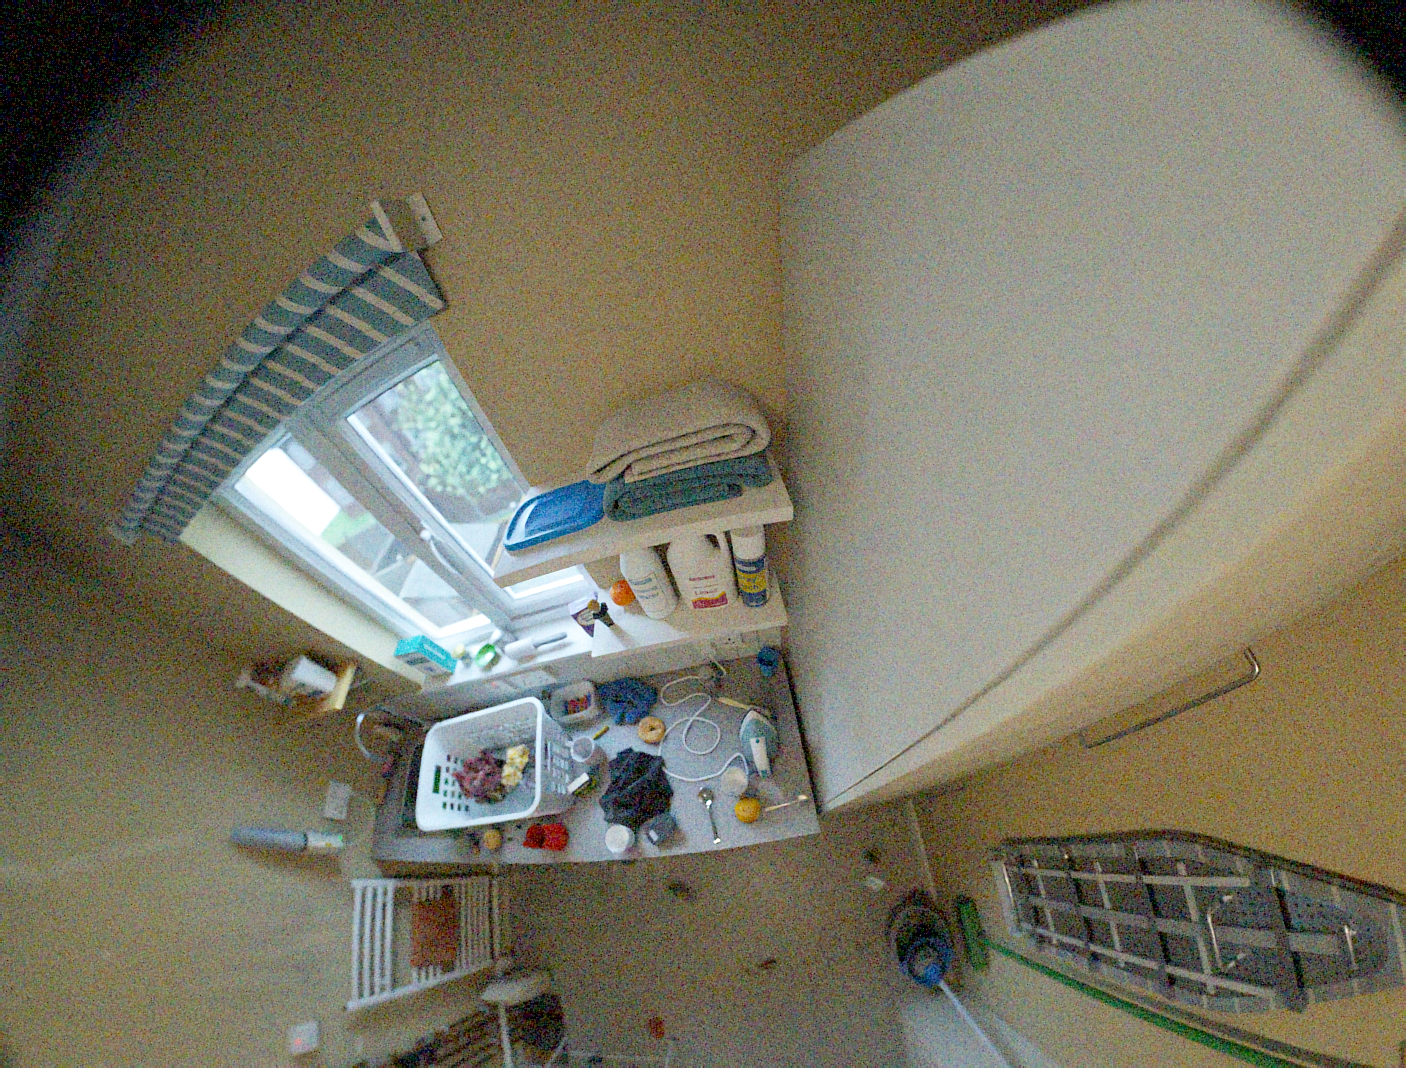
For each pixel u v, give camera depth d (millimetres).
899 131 65
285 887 558
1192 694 333
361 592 698
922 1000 1129
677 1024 1290
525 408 382
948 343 117
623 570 579
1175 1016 277
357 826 896
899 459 199
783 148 166
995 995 877
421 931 958
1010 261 67
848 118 136
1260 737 230
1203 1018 227
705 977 1401
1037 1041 626
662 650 1050
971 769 591
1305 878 140
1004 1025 784
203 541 287
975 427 124
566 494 447
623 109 115
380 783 1023
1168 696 376
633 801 930
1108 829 506
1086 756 568
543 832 926
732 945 1470
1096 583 88
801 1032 1241
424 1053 665
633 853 911
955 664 193
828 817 1728
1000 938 882
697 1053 1215
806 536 536
